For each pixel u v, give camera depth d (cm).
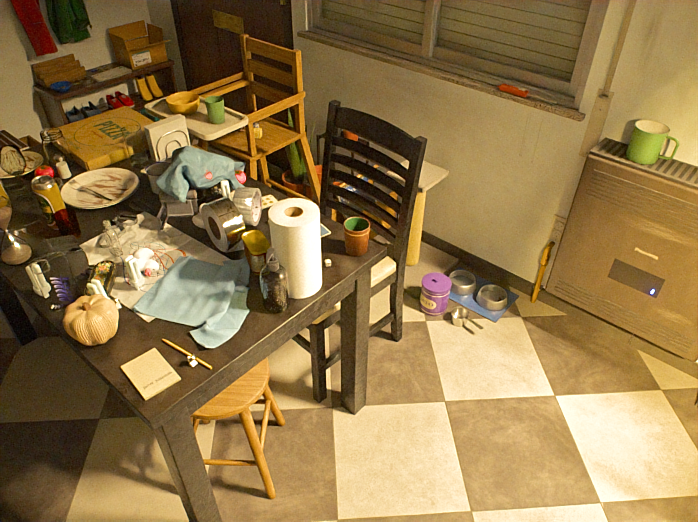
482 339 233.8
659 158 182.2
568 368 221.9
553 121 206.8
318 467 187.5
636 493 180.9
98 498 178.2
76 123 211.7
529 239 240.5
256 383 157.6
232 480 183.6
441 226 271.9
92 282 132.2
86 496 178.6
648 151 175.7
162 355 127.5
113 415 202.8
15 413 203.0
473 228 258.8
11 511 174.4
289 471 186.3
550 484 183.3
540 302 251.8
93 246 158.7
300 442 194.9
